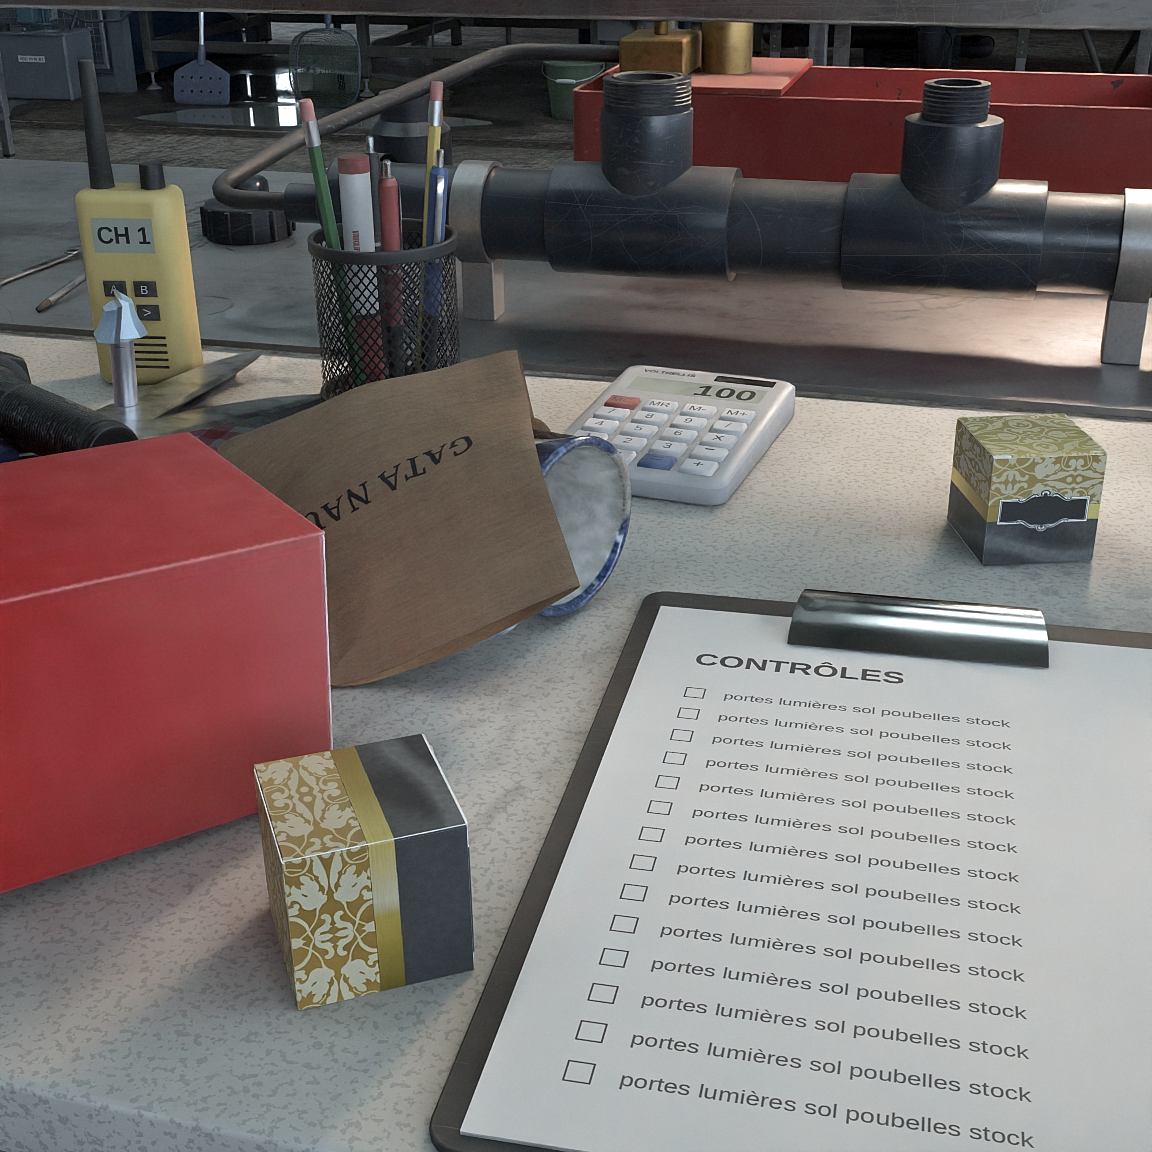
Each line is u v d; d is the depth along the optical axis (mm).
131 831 492
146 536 486
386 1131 394
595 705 585
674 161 1026
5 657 447
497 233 1068
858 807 514
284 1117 398
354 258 820
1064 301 1149
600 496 665
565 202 1043
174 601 472
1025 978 437
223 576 479
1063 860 487
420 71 8664
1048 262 979
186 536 487
